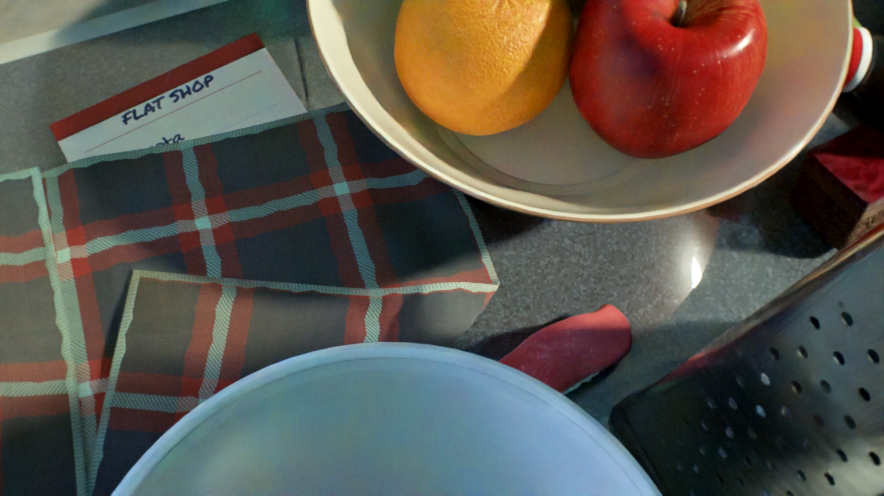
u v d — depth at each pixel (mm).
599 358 356
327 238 390
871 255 206
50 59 434
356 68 368
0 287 376
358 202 398
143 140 409
